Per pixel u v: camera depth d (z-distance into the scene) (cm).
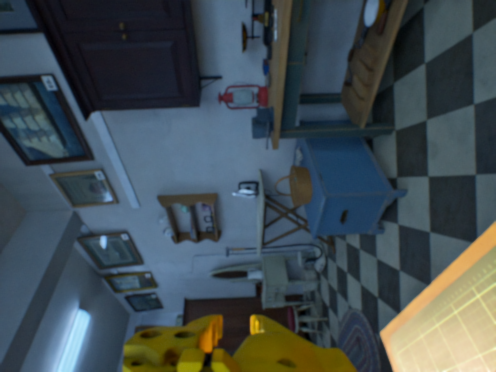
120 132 237.4
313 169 192.3
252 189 253.8
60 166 260.9
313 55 198.9
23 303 235.3
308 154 203.7
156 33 162.5
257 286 411.9
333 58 201.0
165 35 163.4
